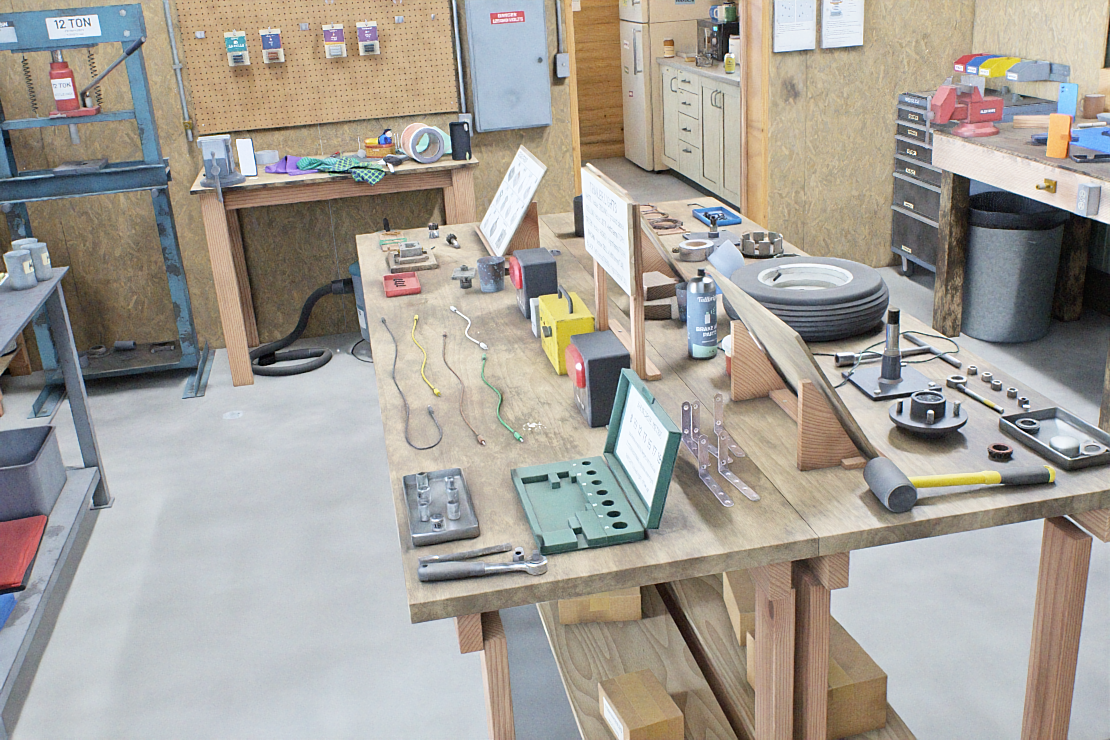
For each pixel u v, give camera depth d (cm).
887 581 316.2
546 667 288.5
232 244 526.1
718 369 244.5
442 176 485.6
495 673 177.9
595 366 214.4
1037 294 477.3
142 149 470.7
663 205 397.5
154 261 525.2
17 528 338.4
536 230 341.2
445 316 292.4
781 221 582.7
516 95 522.5
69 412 478.9
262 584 336.0
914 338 251.6
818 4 547.1
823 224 588.1
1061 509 182.5
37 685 295.1
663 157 865.9
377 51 508.1
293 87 509.0
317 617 317.3
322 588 331.7
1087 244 493.8
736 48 749.5
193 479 408.2
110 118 465.1
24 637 289.0
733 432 213.2
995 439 203.2
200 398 484.7
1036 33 517.8
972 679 273.2
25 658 307.2
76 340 530.5
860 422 213.8
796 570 190.1
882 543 177.6
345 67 510.6
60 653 308.4
